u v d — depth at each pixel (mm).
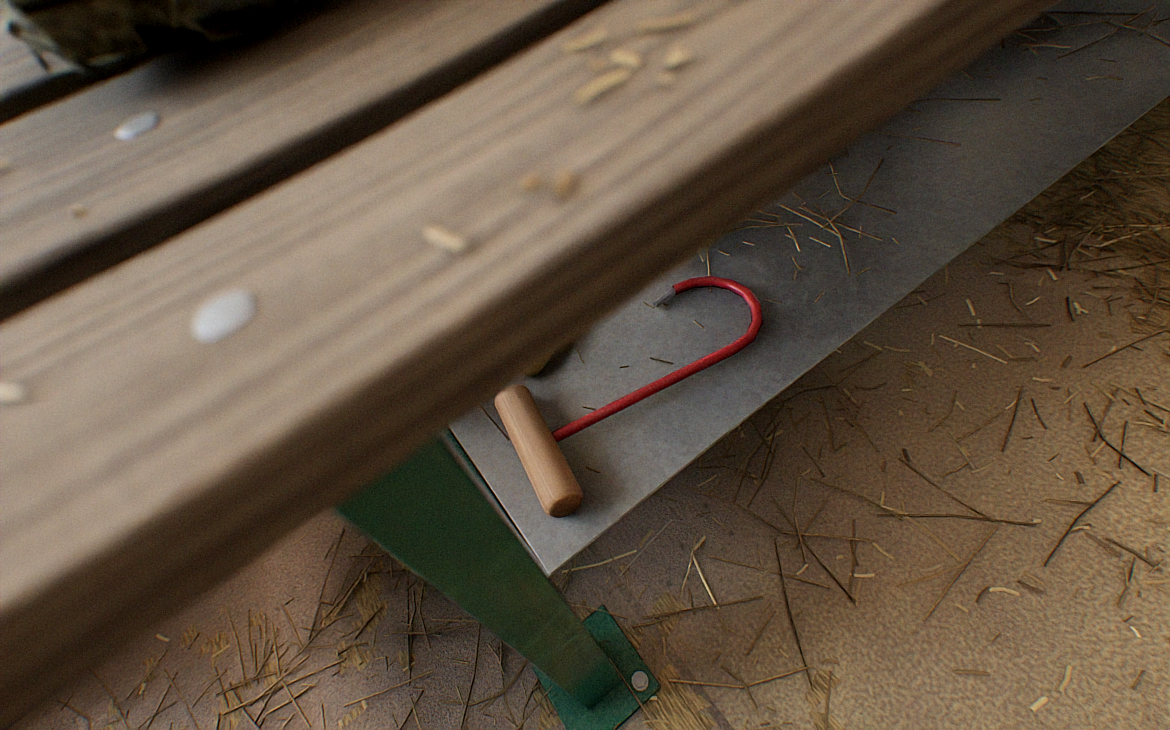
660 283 550
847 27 146
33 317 143
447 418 129
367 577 657
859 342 706
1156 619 497
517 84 166
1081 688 480
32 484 111
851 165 590
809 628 538
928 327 699
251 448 106
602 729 519
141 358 127
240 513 111
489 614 293
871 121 157
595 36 167
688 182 129
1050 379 629
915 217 531
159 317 134
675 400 468
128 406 118
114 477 108
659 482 429
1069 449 587
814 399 669
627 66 159
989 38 167
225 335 126
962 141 575
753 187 144
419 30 202
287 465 111
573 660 418
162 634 671
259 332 124
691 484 641
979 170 548
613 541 621
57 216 171
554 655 387
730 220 147
